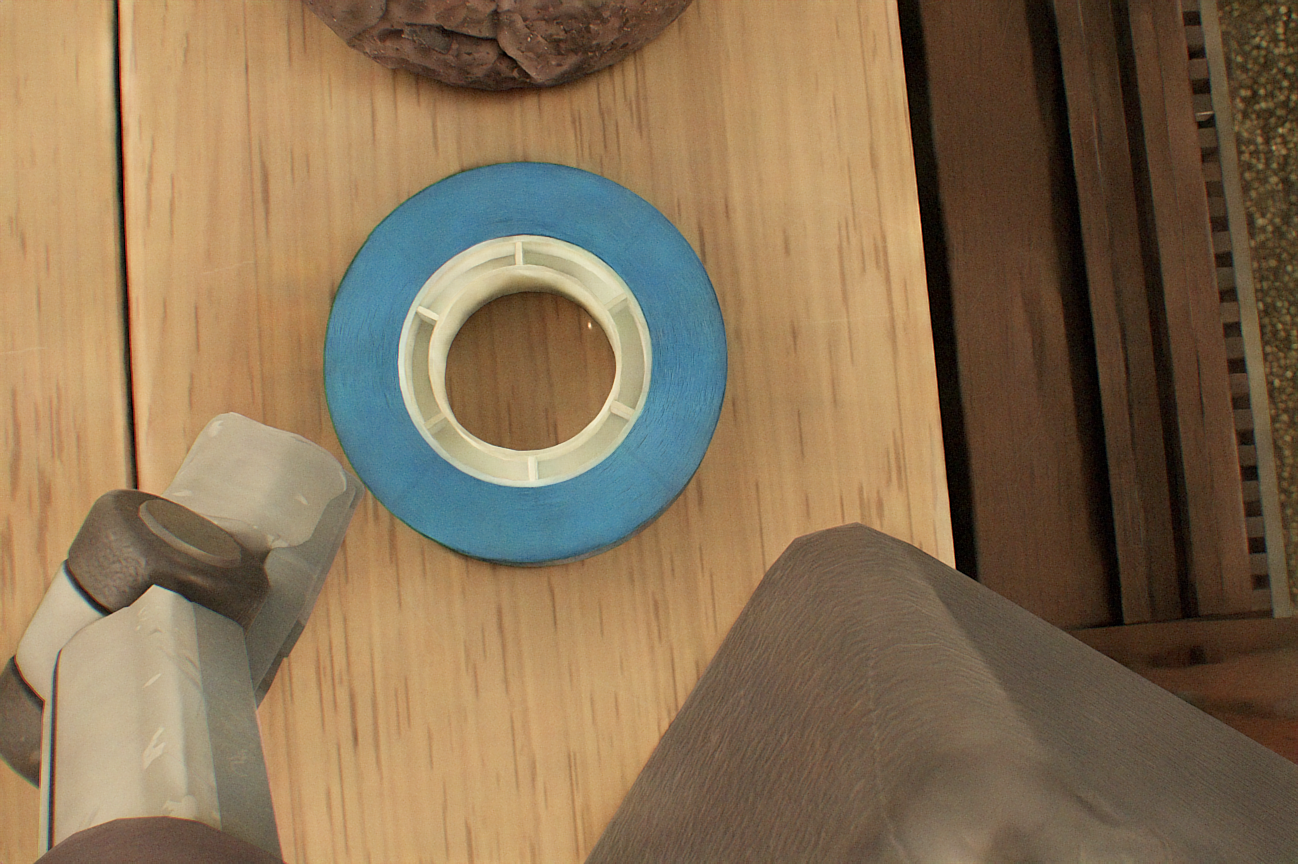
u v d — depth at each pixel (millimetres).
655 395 296
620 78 322
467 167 319
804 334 318
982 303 1125
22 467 310
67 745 105
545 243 299
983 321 1124
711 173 321
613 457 295
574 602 311
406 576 310
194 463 147
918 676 51
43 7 320
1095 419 1117
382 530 311
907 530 315
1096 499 1113
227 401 313
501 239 299
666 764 64
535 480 294
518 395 315
